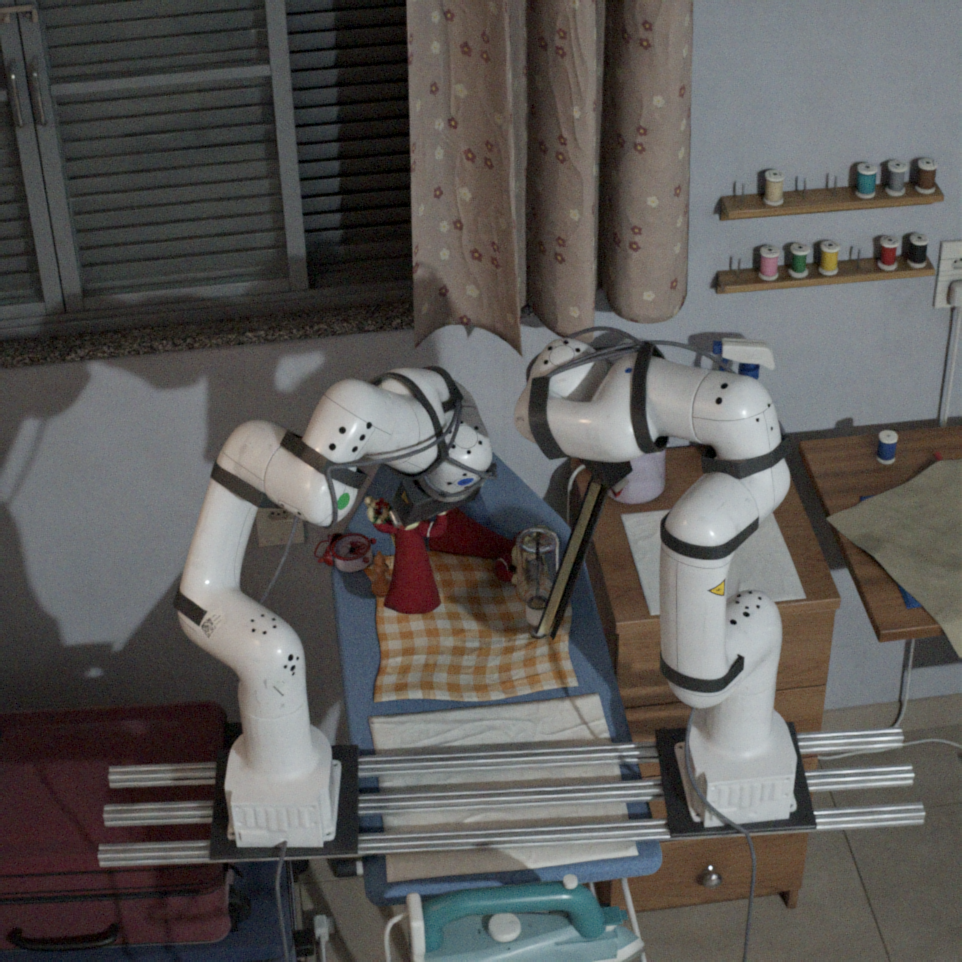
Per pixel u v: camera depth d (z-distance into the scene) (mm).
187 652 3352
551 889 2160
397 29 2845
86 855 2884
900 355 3173
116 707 3133
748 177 2937
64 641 3302
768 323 3102
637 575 2960
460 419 2310
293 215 2909
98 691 3379
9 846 2900
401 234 3062
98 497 3132
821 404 3212
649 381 2120
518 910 2157
